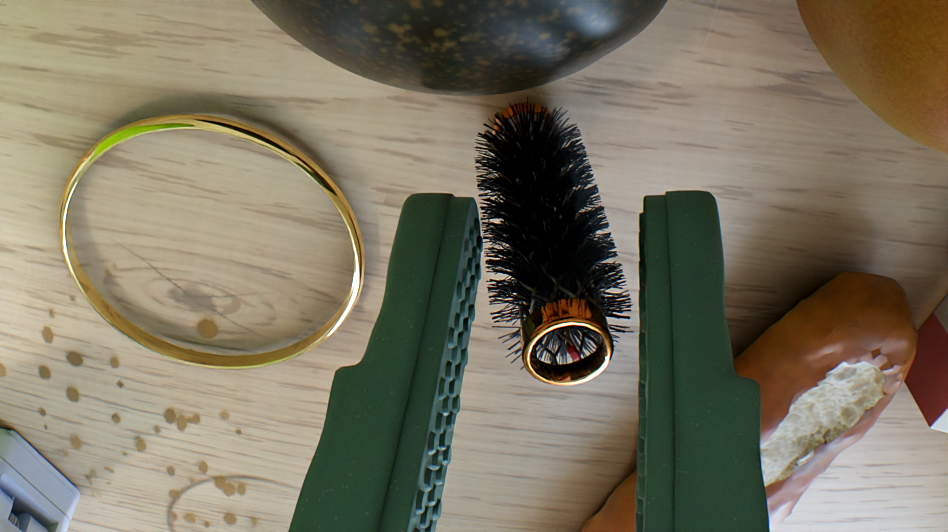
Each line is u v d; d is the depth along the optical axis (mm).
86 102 180
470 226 136
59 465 230
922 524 211
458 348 121
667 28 160
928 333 178
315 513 97
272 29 169
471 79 108
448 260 127
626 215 177
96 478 230
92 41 175
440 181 179
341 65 116
